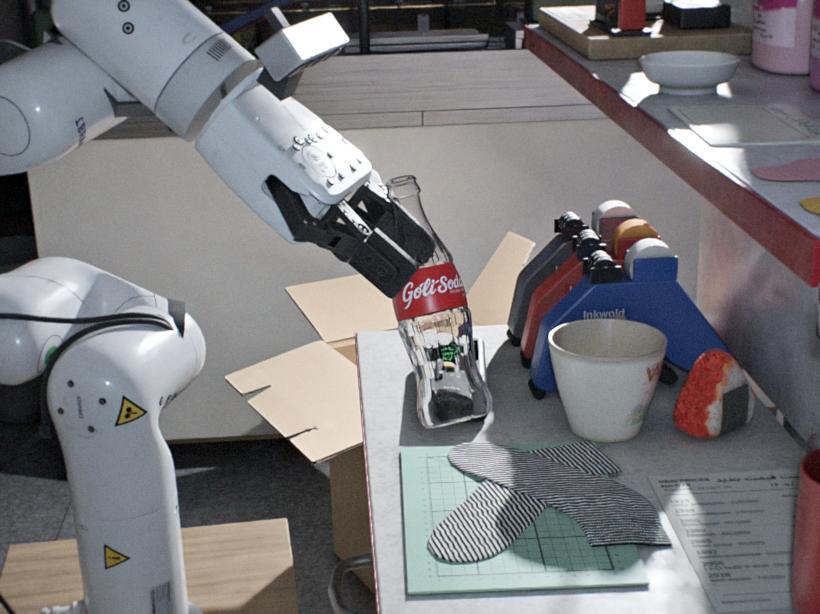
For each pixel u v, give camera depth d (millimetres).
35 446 3293
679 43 1068
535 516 1010
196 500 2984
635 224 1277
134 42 844
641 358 1100
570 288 1288
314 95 2824
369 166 906
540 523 1003
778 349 1184
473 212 2944
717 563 943
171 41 844
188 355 1166
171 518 1152
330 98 2828
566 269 1291
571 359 1112
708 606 890
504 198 2938
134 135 2824
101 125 908
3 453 3258
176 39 844
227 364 3024
